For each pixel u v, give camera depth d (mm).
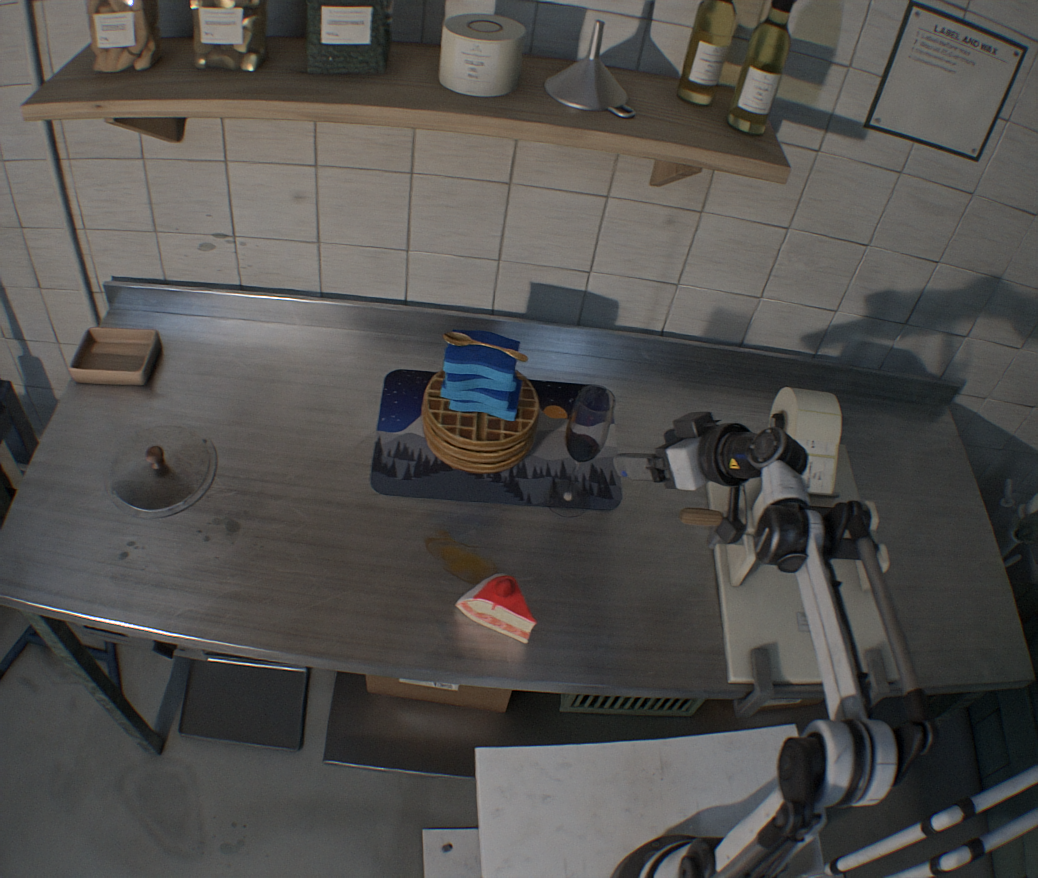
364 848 1545
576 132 868
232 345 1313
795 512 699
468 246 1276
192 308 1338
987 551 1222
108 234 1252
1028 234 1169
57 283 1335
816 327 1374
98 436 1145
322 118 858
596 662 1020
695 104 964
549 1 953
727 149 888
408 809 1623
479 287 1342
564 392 1335
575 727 1612
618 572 1118
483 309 1379
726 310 1357
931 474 1327
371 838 1563
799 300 1329
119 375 1200
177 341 1303
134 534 1043
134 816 1484
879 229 1200
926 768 1793
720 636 1066
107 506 1065
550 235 1255
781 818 464
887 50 958
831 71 997
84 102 820
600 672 1010
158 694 1699
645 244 1260
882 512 1252
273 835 1528
